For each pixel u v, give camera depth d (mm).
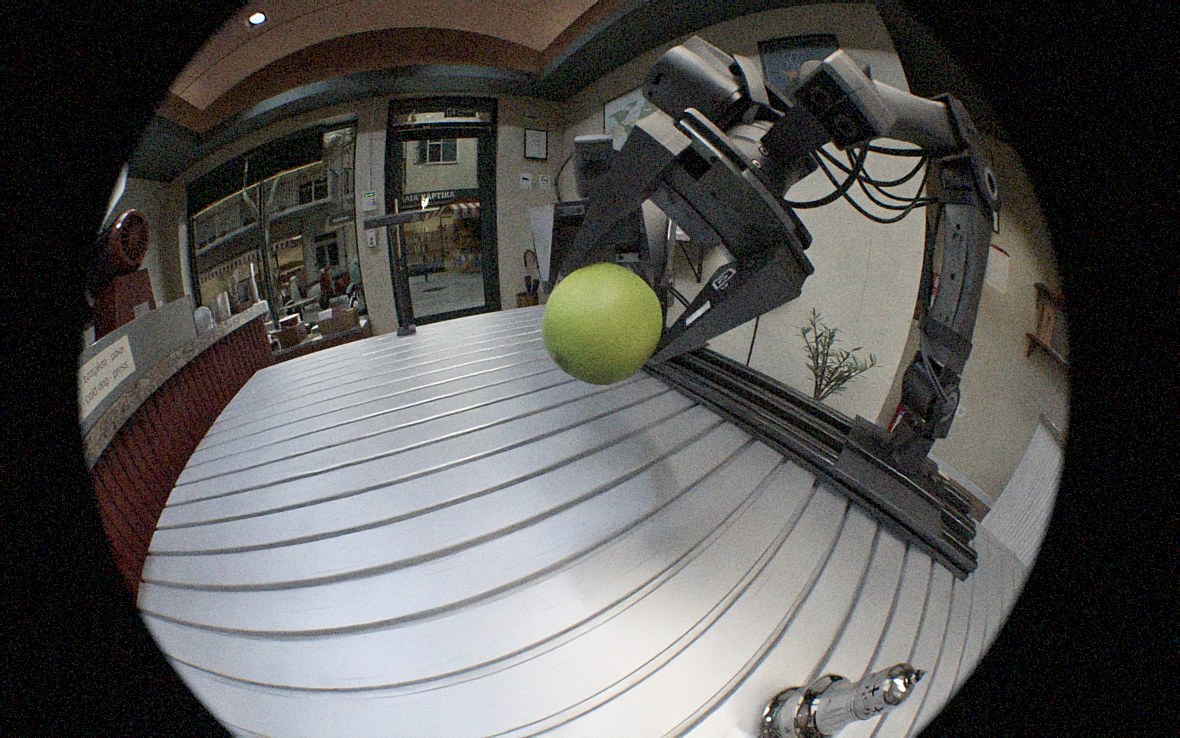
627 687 116
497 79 1481
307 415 369
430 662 115
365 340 720
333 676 73
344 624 119
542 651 145
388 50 927
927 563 93
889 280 620
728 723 68
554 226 234
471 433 364
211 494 155
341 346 683
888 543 147
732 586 172
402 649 118
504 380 500
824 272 884
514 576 194
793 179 127
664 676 115
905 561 118
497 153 2053
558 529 240
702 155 115
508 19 1040
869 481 198
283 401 403
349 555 180
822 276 899
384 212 1794
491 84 1549
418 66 1102
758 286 121
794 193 873
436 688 98
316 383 482
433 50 1127
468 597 172
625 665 127
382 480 273
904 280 557
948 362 116
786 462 312
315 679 61
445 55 1208
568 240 273
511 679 115
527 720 87
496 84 1562
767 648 120
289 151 1081
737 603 157
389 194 1786
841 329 878
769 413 379
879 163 456
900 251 535
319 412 381
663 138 100
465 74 1324
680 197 149
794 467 287
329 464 280
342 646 100
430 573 186
